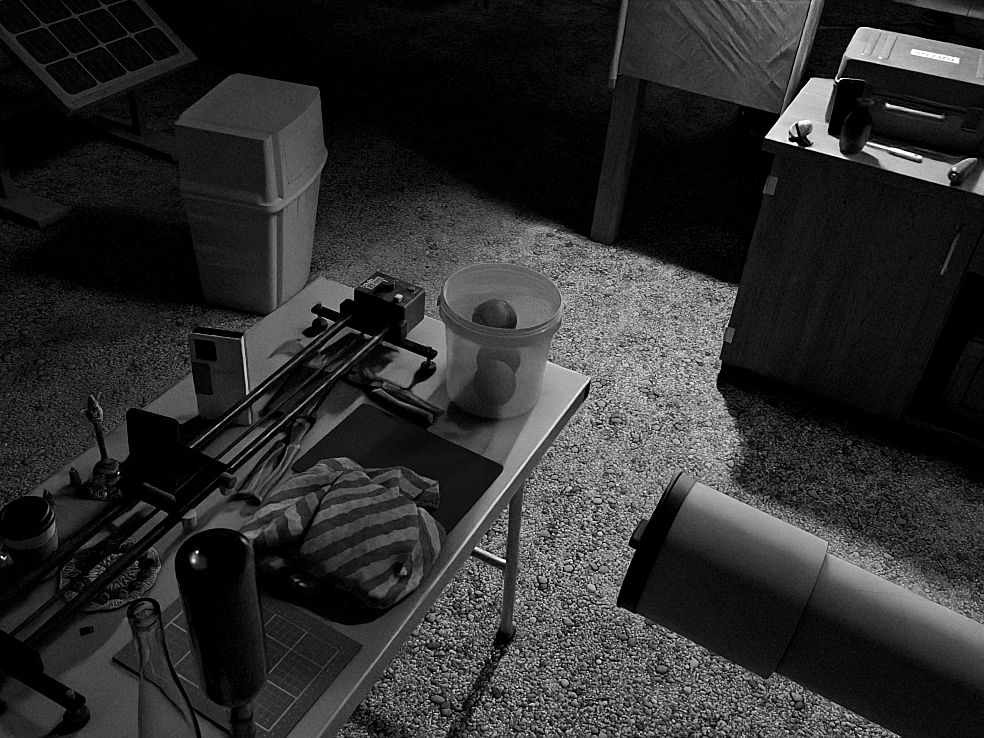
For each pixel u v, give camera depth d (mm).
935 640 729
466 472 1491
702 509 783
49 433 2542
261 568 1296
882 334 2642
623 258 3471
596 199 3453
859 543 2463
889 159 2430
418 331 1775
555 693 2050
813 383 2818
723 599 755
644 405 2827
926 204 2412
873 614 740
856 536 2481
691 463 2646
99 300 3018
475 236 3510
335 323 1653
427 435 1551
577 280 3332
